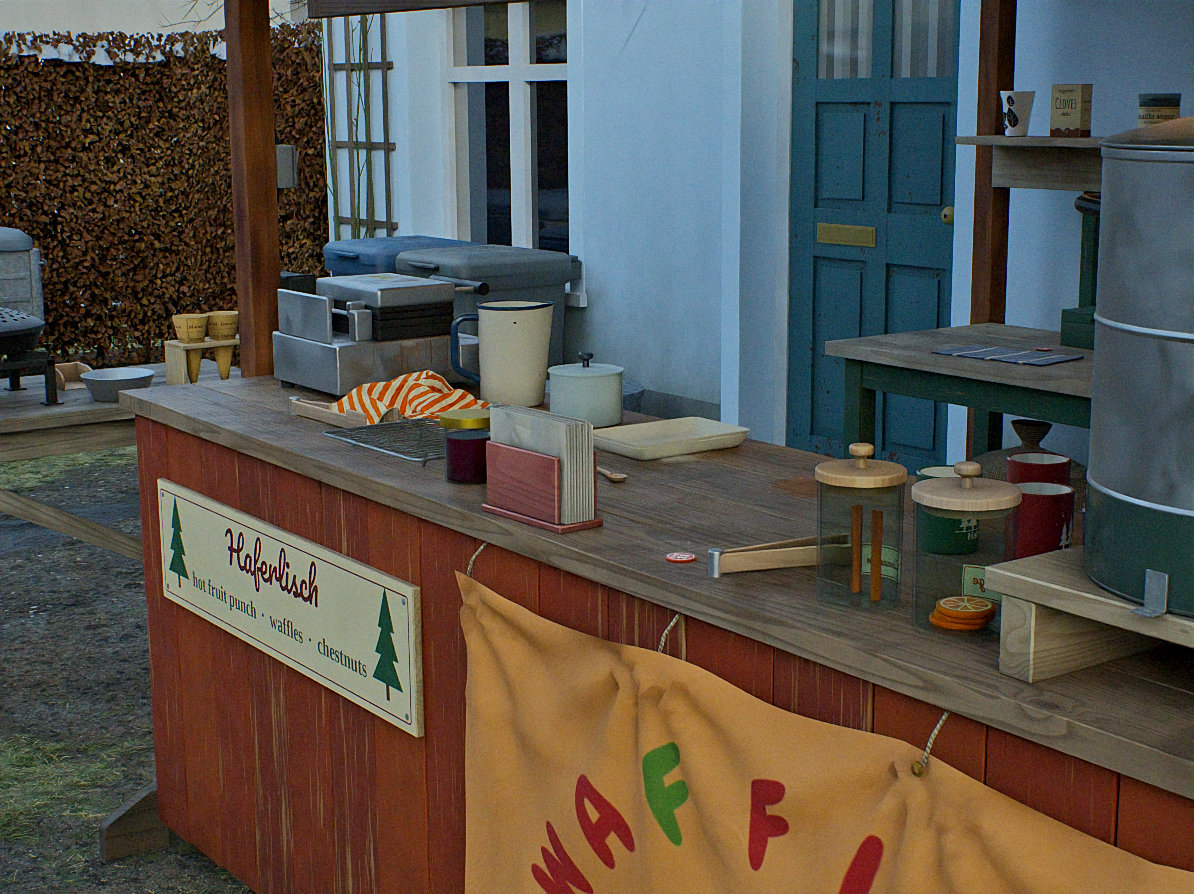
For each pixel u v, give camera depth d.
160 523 3.263
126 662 4.665
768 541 2.189
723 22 5.707
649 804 2.008
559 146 6.854
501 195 7.225
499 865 2.343
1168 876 1.466
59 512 4.241
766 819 1.873
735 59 5.682
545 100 6.893
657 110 6.047
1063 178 4.423
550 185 6.935
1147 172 1.493
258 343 3.502
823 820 1.804
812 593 1.962
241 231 3.477
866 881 1.756
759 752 1.870
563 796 2.172
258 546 2.923
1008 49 4.580
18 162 9.130
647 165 6.128
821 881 1.798
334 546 2.733
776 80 5.756
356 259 6.737
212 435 3.013
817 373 5.797
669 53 5.958
